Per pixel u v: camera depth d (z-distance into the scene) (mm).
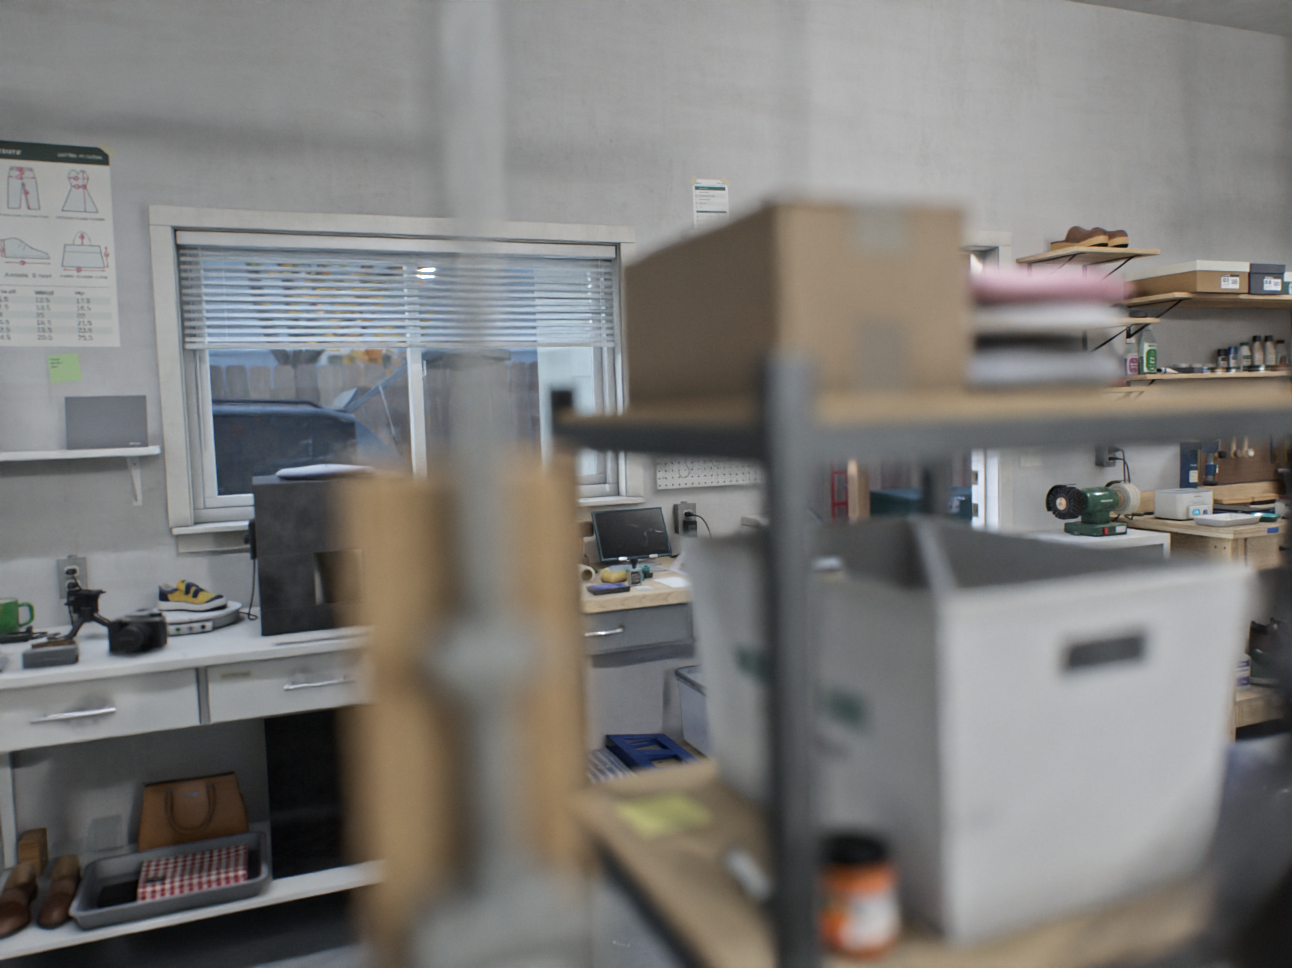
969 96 3837
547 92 3204
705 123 3421
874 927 744
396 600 376
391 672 377
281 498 2530
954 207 746
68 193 2712
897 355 733
